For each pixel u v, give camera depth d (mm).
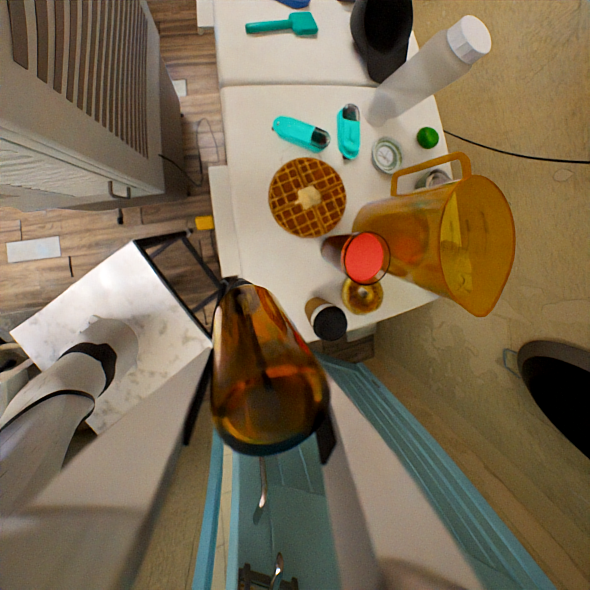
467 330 718
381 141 514
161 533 626
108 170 367
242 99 473
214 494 688
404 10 458
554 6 420
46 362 457
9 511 196
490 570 476
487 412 641
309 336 466
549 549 554
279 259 466
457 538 496
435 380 869
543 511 570
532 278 506
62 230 1120
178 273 1232
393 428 781
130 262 519
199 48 1334
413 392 1018
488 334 633
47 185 386
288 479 427
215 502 675
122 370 433
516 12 468
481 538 534
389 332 1241
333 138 506
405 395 1016
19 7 186
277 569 278
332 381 75
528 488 583
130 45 463
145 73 569
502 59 507
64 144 244
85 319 485
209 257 1270
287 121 453
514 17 471
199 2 486
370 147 523
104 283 502
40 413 257
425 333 946
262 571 295
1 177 294
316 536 351
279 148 481
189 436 51
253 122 474
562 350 449
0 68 165
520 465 584
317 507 389
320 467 489
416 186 512
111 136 374
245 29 478
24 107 184
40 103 204
